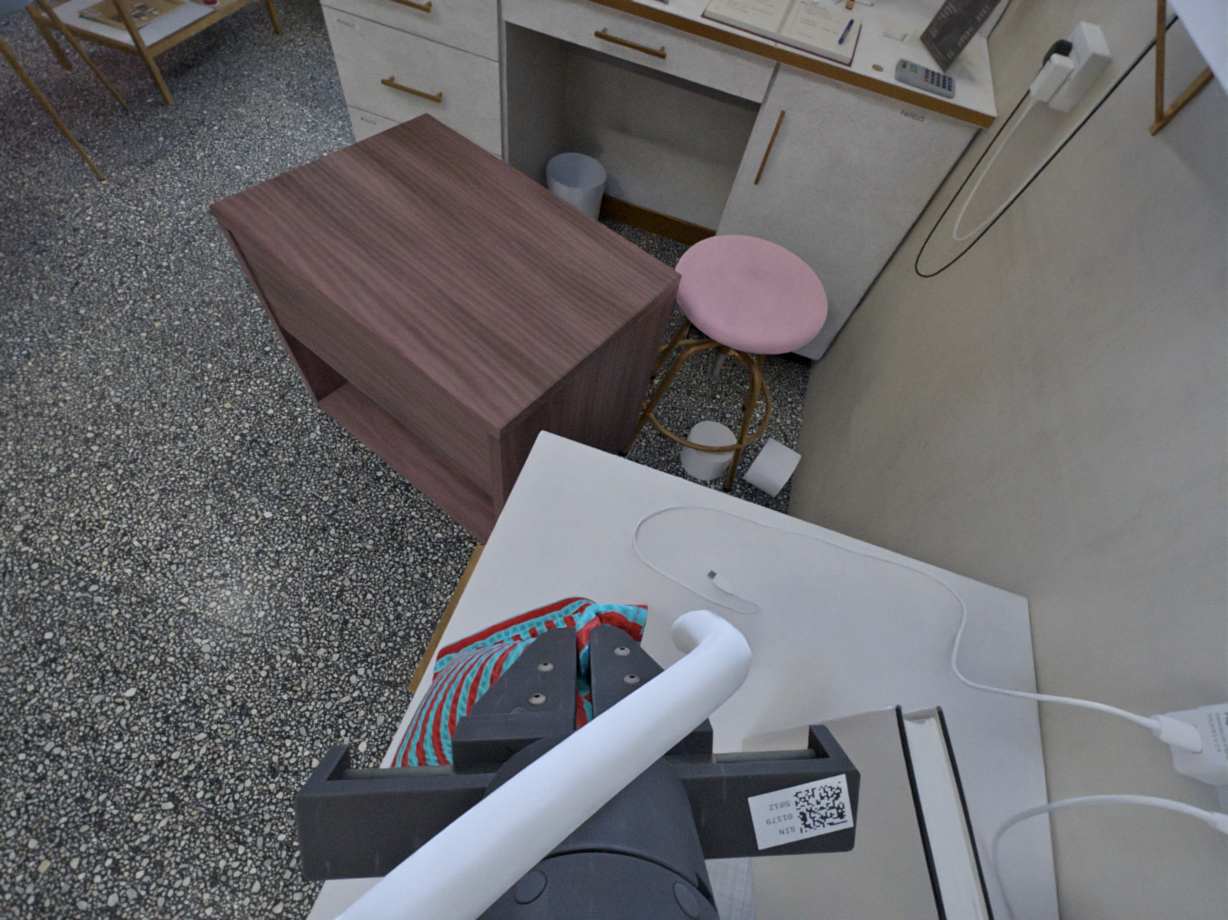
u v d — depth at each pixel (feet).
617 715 0.176
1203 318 1.592
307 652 3.740
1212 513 1.386
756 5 3.591
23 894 2.952
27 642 3.531
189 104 6.465
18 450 4.139
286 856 3.190
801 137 3.877
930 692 1.649
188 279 5.177
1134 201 2.019
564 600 1.613
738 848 0.487
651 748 0.173
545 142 5.483
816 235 4.420
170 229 5.455
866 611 1.750
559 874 0.321
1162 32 1.822
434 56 4.175
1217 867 1.140
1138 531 1.564
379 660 3.781
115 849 3.096
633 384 3.725
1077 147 2.480
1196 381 1.547
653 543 1.759
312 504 4.264
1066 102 2.612
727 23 3.472
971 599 1.827
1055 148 2.452
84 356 4.614
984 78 3.651
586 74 5.369
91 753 3.296
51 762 3.247
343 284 2.761
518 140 4.820
